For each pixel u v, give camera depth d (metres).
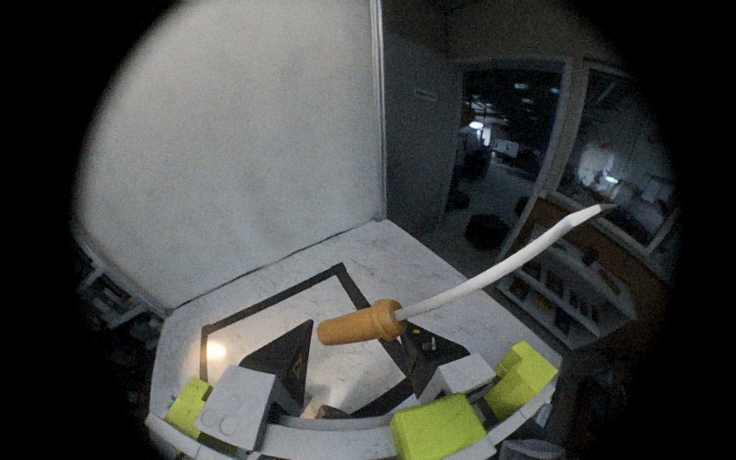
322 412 0.108
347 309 0.359
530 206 0.945
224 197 0.296
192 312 0.279
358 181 0.533
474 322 0.300
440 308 0.345
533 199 0.901
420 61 0.708
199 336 0.228
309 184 0.443
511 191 3.435
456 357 0.055
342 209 0.564
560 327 0.657
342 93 0.331
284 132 0.315
